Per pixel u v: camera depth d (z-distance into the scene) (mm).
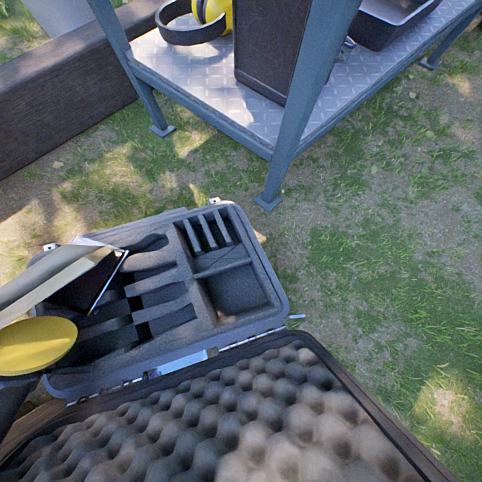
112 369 367
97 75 616
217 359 365
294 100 277
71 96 611
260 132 403
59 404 465
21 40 839
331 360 273
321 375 259
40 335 307
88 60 577
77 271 288
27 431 389
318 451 170
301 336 353
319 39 204
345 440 181
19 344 285
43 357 285
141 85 543
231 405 265
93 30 571
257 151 435
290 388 254
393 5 521
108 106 702
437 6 506
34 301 274
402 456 155
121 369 376
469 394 494
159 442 236
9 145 597
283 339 367
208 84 438
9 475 254
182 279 414
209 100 426
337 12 180
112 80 653
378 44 455
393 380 502
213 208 460
